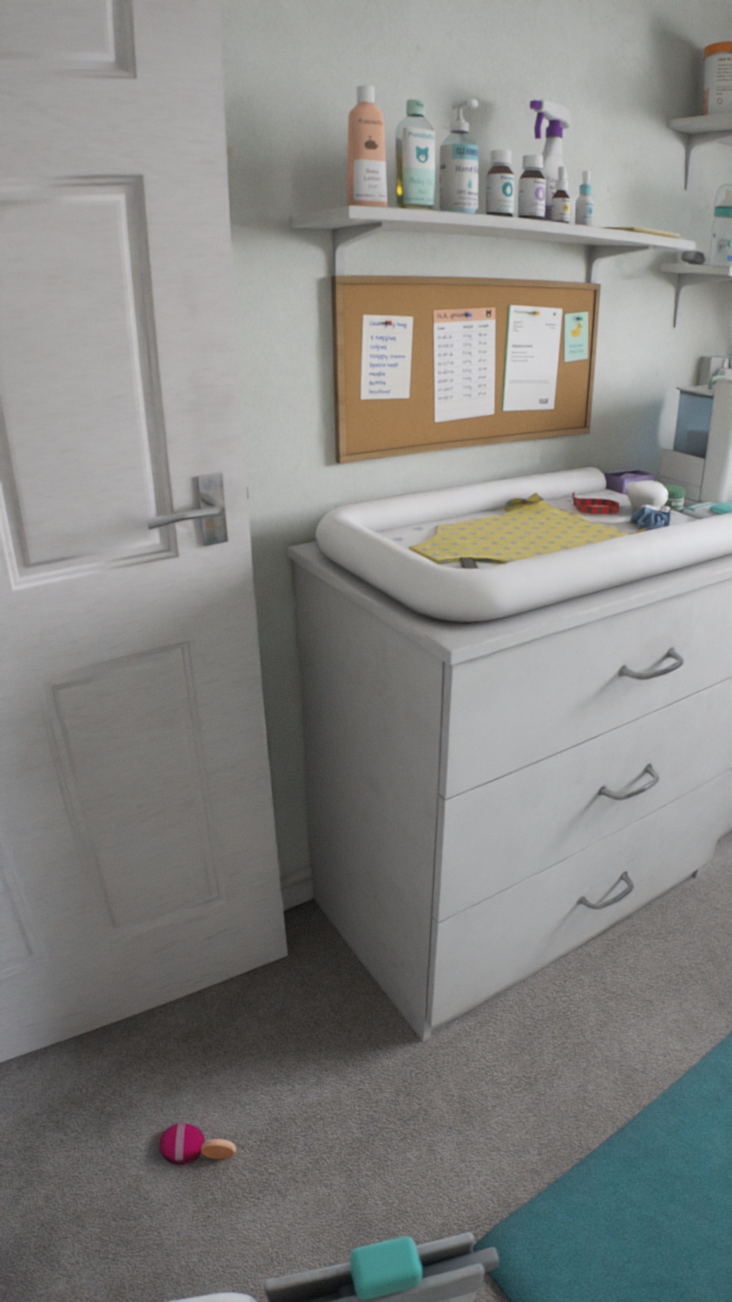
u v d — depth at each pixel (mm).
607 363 1628
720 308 1755
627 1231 1067
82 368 962
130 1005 1458
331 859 1610
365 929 1542
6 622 1046
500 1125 1265
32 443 969
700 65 1425
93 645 1127
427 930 1287
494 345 1437
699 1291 969
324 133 1115
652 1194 1120
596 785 1336
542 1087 1330
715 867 1846
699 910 1717
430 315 1339
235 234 1117
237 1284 1020
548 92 1278
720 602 1324
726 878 1808
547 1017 1473
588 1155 1193
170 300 978
